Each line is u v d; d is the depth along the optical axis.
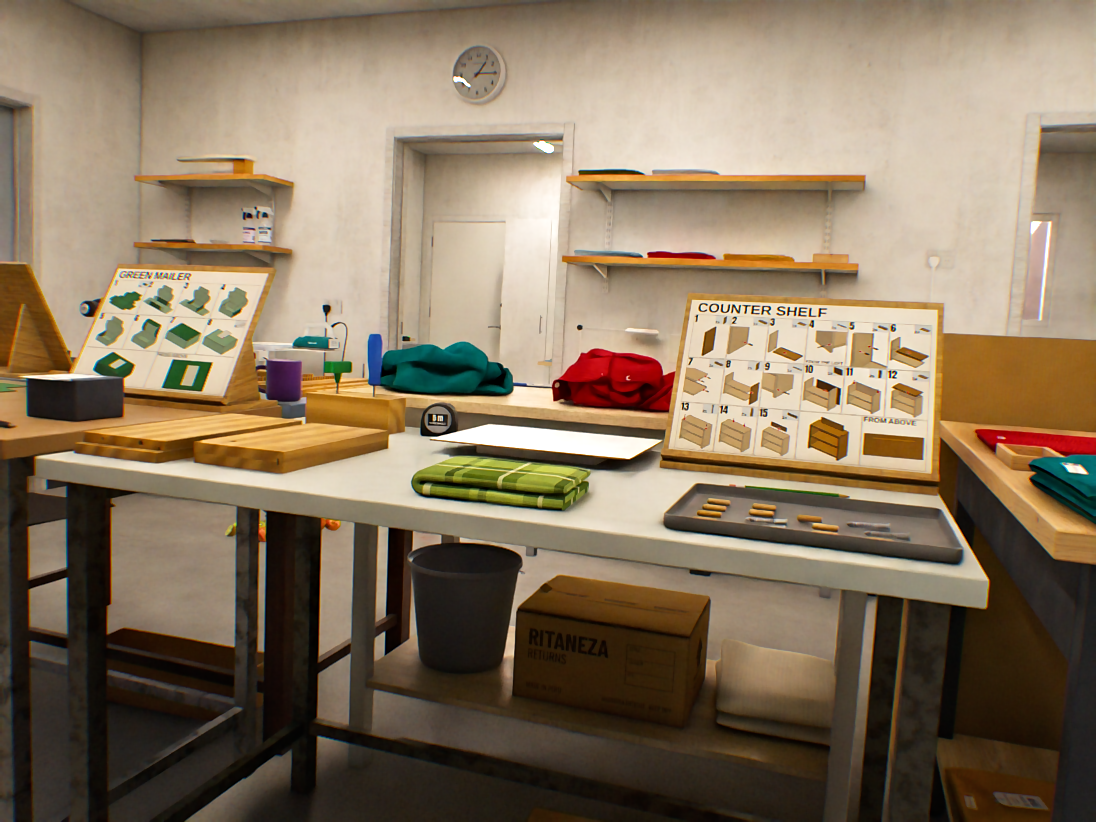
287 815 1.847
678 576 3.797
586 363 1.894
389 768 2.064
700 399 1.516
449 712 2.375
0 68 4.383
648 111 4.285
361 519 1.111
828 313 1.519
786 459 1.433
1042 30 3.714
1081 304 7.182
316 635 1.922
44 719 2.206
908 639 0.938
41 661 2.170
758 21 4.087
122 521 4.240
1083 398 1.904
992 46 3.781
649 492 1.256
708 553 0.971
